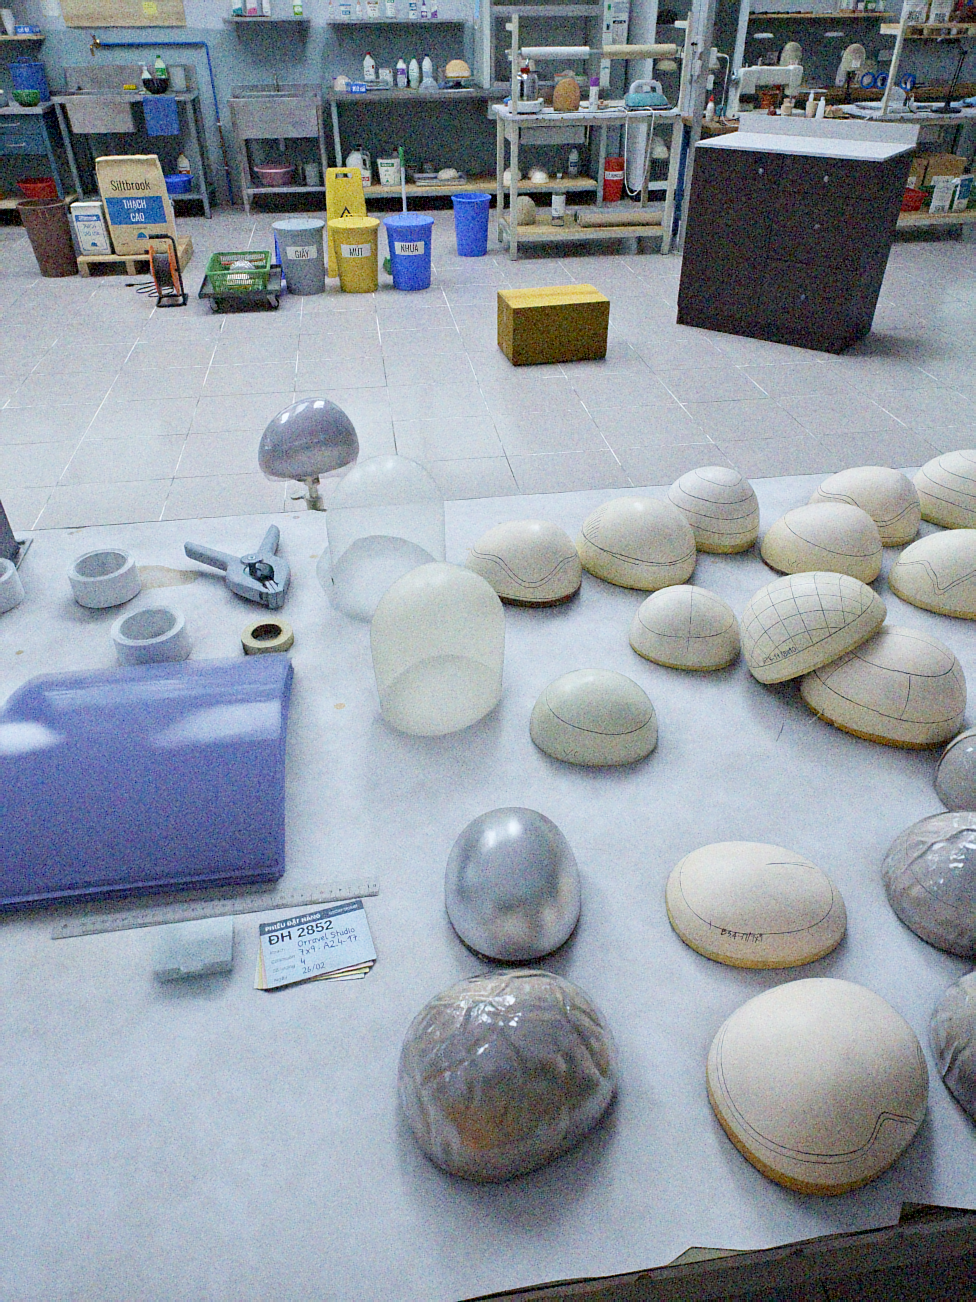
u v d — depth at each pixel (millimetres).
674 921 889
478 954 863
